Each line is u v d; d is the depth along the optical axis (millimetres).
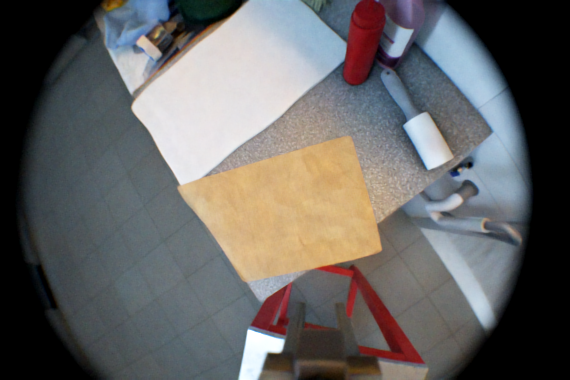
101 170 1684
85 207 1695
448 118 432
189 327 1455
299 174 482
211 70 536
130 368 1528
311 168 477
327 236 462
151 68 577
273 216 486
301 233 472
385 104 459
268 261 481
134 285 1557
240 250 492
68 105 1833
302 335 148
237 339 1389
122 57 601
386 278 1252
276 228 483
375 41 340
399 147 448
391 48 395
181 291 1482
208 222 514
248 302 1392
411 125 408
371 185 454
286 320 1207
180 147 537
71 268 1693
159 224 1547
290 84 496
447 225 650
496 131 404
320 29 490
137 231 1579
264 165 497
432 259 1210
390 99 457
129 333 1544
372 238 448
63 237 1731
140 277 1551
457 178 635
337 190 464
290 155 488
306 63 492
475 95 401
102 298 1610
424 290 1205
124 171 1637
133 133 1645
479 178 542
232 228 500
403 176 443
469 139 421
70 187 1746
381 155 454
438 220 703
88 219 1681
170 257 1514
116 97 1710
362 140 463
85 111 1774
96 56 1811
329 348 132
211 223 510
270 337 449
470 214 676
